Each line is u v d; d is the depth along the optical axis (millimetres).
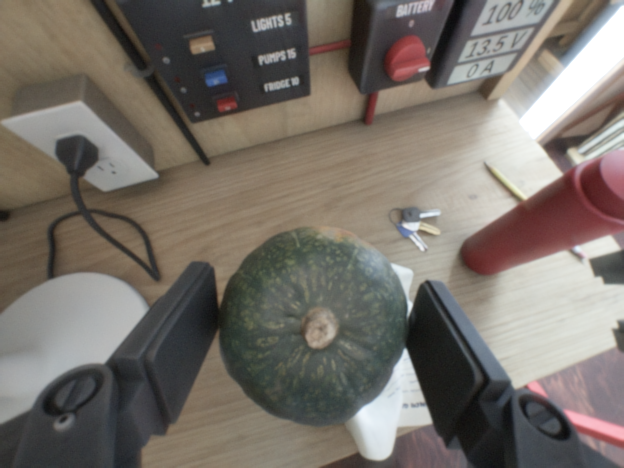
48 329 260
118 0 183
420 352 87
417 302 93
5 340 262
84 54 223
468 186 358
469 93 426
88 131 238
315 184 362
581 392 1017
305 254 83
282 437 251
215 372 274
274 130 373
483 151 380
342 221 340
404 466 939
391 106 401
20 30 196
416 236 328
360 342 77
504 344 280
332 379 74
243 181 366
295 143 391
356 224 338
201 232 337
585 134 1521
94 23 207
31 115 210
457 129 397
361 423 216
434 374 77
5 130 258
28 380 225
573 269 310
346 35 280
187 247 329
